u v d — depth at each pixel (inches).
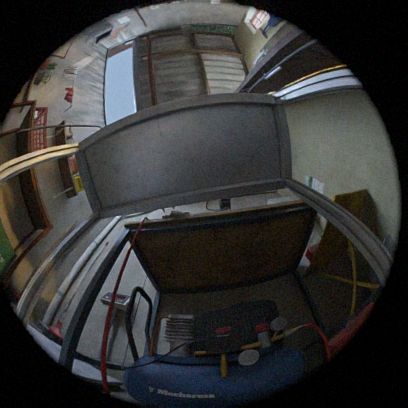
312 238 36.58
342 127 17.42
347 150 19.08
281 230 23.00
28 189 16.09
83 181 18.38
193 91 68.84
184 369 5.98
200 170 19.16
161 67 57.57
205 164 18.79
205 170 19.14
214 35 42.37
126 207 20.16
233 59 56.45
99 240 53.67
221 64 59.48
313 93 5.88
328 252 20.89
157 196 20.91
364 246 3.61
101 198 21.25
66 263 32.86
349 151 18.25
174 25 26.10
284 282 26.47
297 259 26.15
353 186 19.86
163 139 17.42
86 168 18.36
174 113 15.84
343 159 22.31
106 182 20.03
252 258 25.91
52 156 10.44
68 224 38.73
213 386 3.09
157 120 16.24
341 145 21.26
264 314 10.80
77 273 35.02
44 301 14.25
